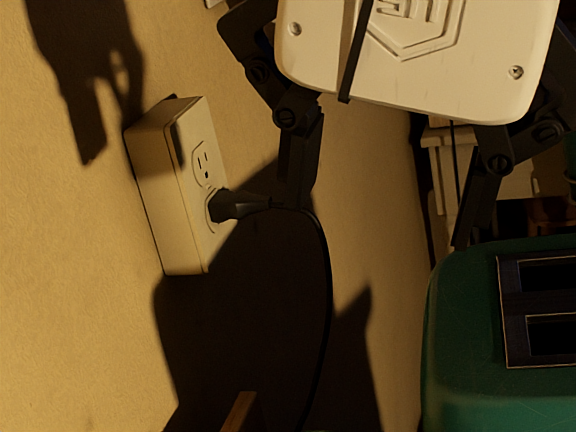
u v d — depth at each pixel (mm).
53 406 458
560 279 459
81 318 490
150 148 547
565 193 1542
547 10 273
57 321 467
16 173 440
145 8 591
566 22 2119
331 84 307
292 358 855
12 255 433
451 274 461
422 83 296
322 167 1007
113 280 527
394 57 294
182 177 552
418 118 1731
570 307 406
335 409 995
